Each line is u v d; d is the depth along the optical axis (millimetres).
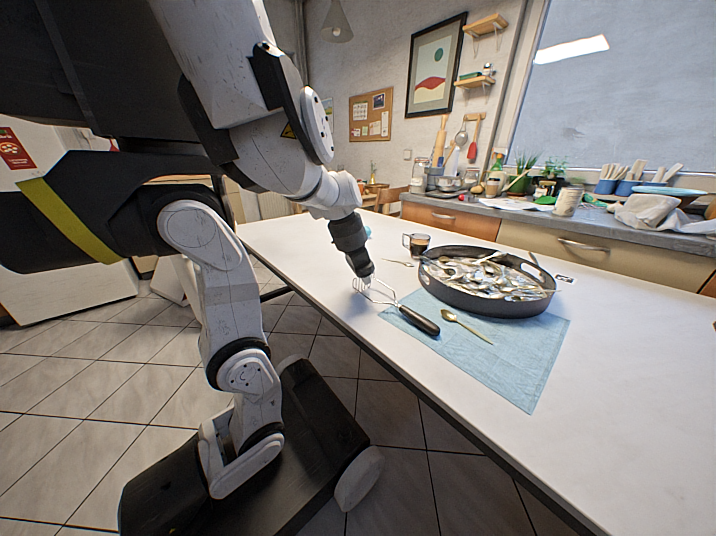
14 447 935
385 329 544
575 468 306
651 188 1047
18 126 1263
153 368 1278
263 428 683
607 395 398
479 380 422
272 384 594
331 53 2351
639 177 1122
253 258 2605
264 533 615
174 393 1148
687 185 1037
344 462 741
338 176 436
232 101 200
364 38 2012
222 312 488
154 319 1650
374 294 678
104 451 924
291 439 817
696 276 719
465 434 386
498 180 1281
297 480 715
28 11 219
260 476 723
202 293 454
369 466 726
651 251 773
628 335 531
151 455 913
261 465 676
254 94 199
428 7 1569
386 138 2122
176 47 186
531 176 1364
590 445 330
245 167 265
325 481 713
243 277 464
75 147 1652
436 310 609
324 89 2584
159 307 1777
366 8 1916
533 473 301
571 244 901
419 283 736
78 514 764
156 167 336
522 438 337
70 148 1520
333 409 891
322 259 897
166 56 276
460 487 832
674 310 617
